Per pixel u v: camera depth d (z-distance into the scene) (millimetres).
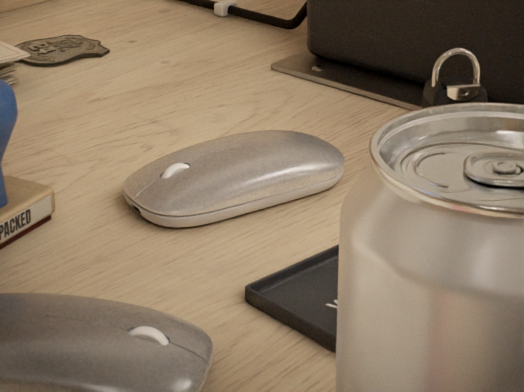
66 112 700
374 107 713
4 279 514
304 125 685
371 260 233
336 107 713
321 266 524
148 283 512
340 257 250
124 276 518
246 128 680
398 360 233
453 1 701
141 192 567
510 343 222
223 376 447
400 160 251
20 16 882
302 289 505
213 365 454
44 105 710
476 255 222
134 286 510
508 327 221
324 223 568
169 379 420
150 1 923
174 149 650
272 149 591
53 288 507
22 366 418
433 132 268
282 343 469
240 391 438
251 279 516
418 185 229
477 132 267
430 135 267
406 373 232
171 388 417
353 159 640
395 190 235
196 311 491
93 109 705
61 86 742
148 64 783
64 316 440
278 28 861
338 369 256
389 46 740
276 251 541
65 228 560
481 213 221
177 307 494
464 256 222
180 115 698
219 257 535
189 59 793
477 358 224
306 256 537
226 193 562
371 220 237
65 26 860
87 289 507
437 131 268
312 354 462
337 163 600
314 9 773
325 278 514
